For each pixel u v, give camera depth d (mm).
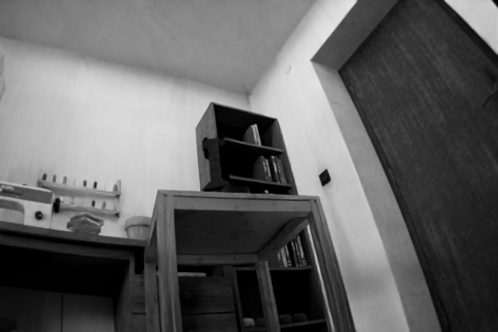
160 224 776
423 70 1736
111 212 1806
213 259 1224
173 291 687
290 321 1631
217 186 1177
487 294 1191
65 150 1879
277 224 1090
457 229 1406
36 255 1155
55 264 1295
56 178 1747
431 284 1461
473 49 1448
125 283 1234
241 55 2689
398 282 1403
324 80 2231
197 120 2580
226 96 2931
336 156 1916
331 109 2034
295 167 2260
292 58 2520
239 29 2480
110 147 2057
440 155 1571
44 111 1952
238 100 2978
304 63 2366
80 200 1751
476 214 1330
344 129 1966
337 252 1764
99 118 2144
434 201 1557
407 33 1867
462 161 1448
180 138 2387
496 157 1285
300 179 2187
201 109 2676
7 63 1997
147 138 2244
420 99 1736
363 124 2116
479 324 1185
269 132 2575
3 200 1212
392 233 1597
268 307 1170
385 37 2033
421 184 1650
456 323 1281
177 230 1017
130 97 2388
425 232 1568
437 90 1637
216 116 2406
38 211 1249
